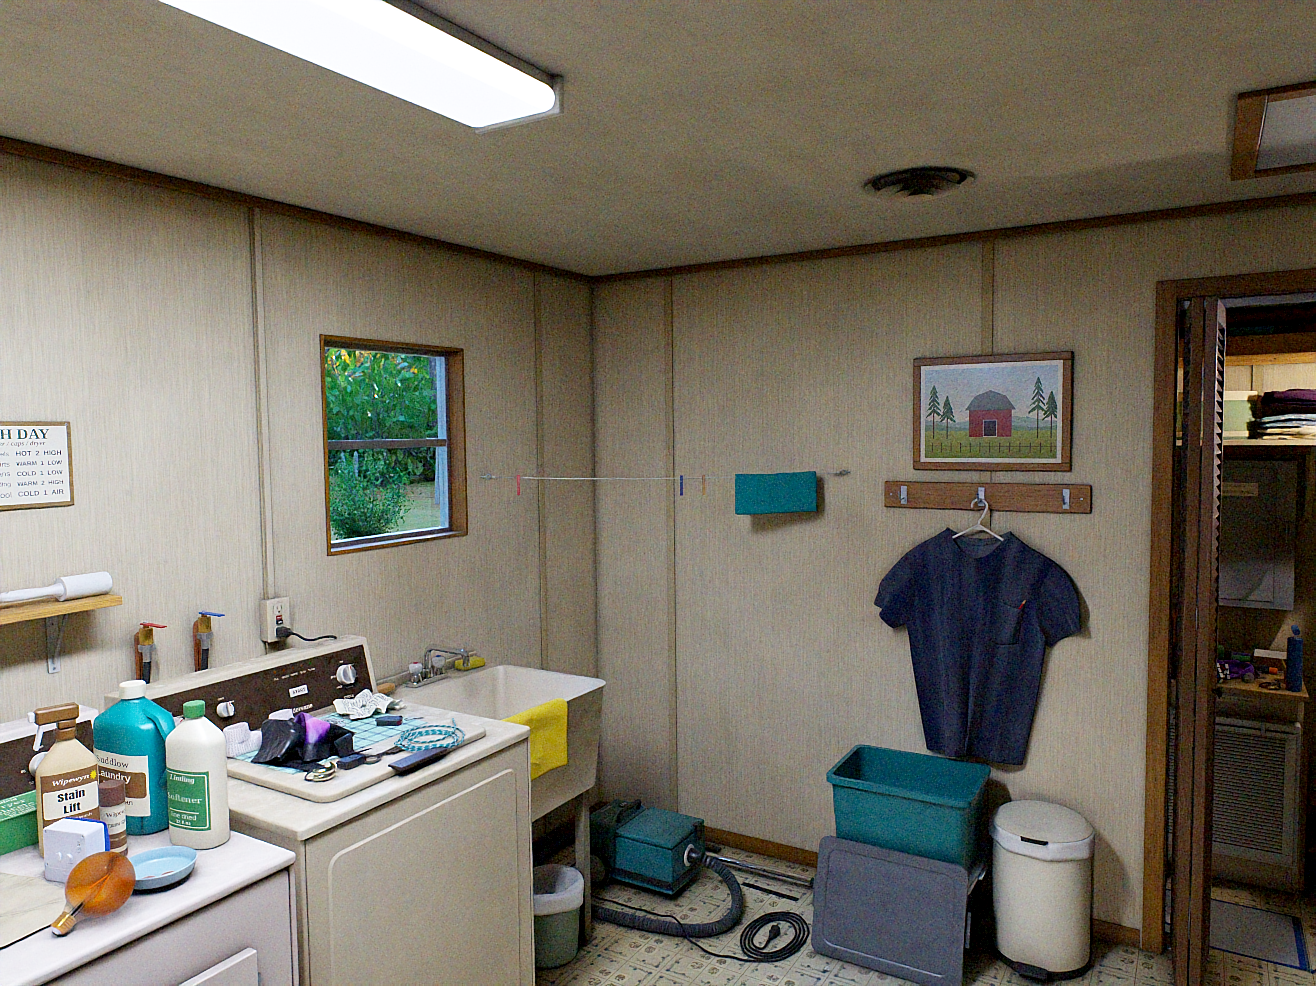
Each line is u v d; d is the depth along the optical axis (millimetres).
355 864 1836
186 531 2339
